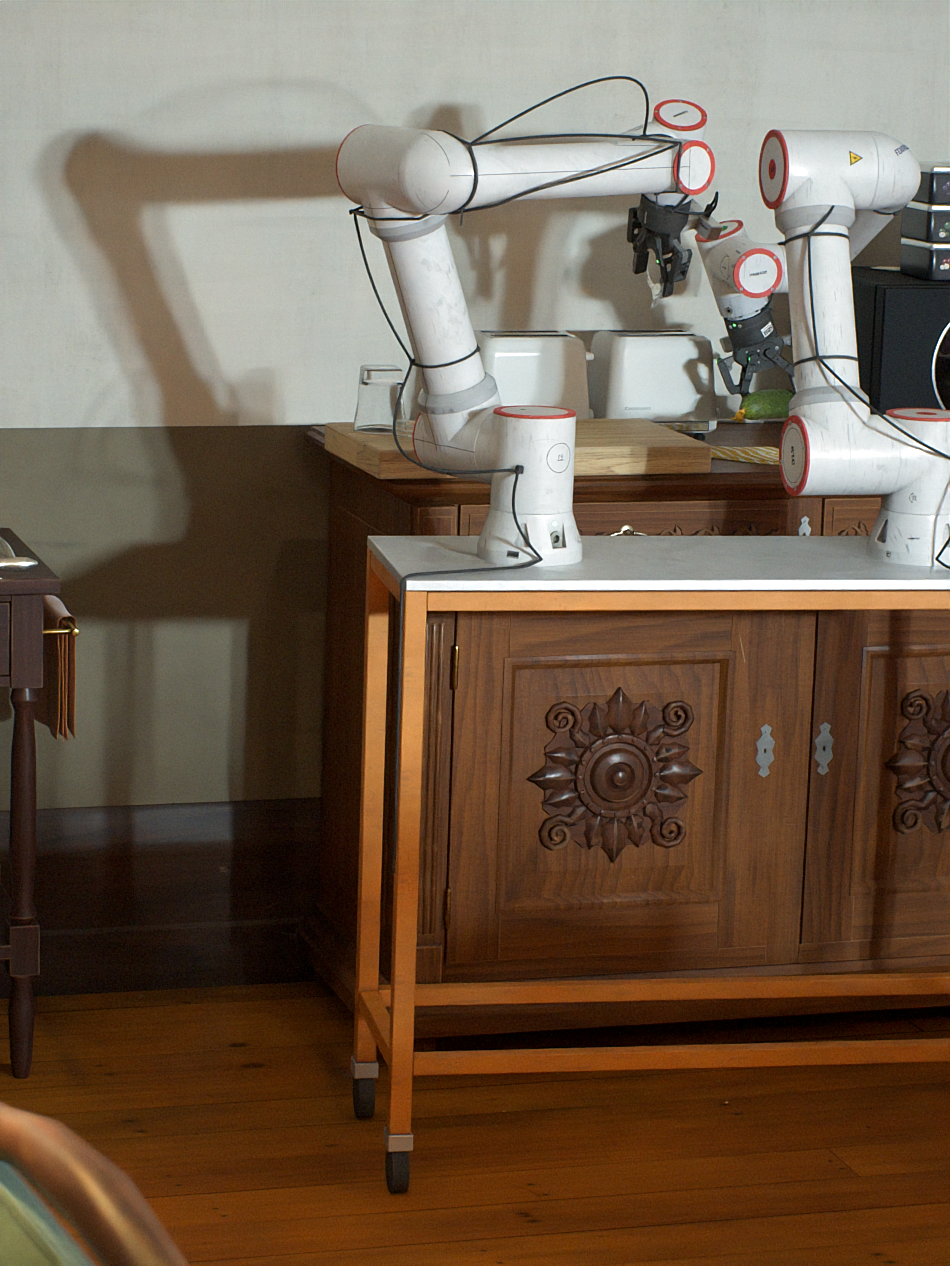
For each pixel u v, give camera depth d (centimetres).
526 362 569.9
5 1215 239.4
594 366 582.9
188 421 579.7
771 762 564.9
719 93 594.6
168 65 567.3
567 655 551.6
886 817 573.1
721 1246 487.5
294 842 597.5
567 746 554.4
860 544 525.5
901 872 576.4
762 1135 533.0
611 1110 542.1
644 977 565.7
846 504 560.0
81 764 586.0
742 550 517.2
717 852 565.4
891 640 566.9
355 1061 533.2
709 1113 542.2
